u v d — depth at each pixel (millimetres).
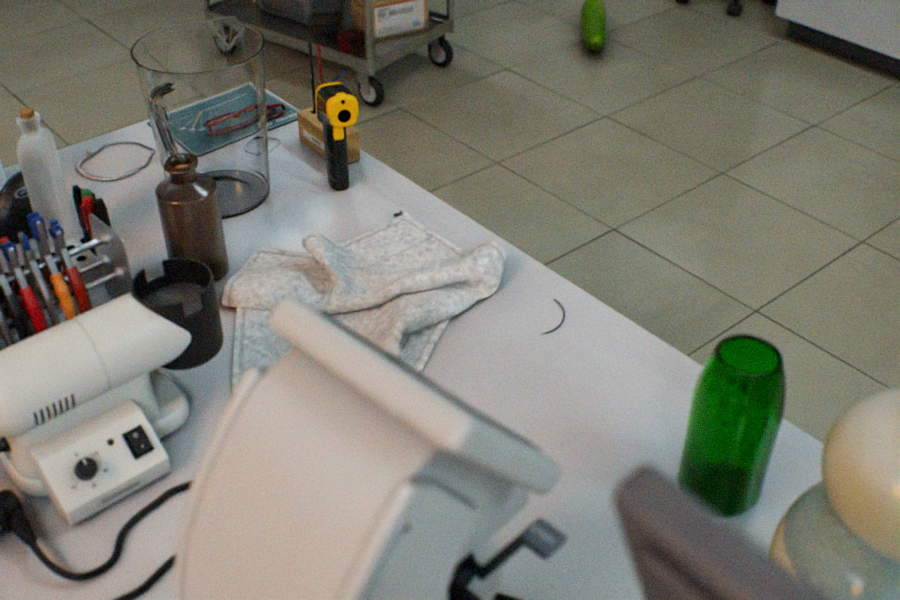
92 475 915
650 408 1052
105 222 1116
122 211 1357
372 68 3152
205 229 1181
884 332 2352
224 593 588
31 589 873
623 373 1096
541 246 2636
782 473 979
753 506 946
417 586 565
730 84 3397
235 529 577
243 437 581
